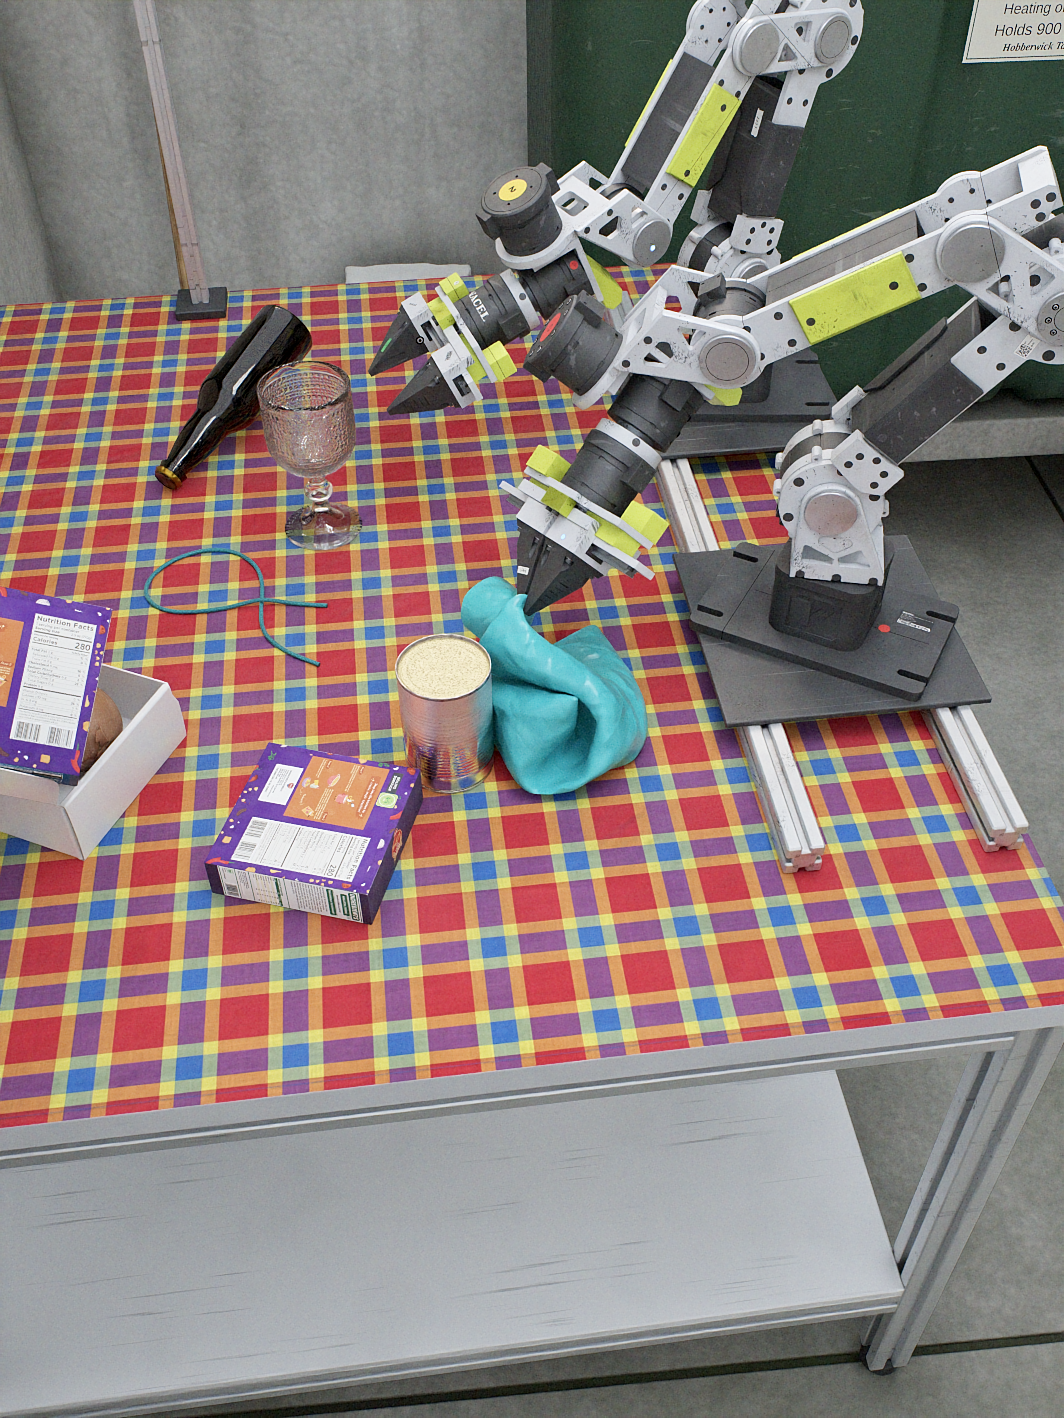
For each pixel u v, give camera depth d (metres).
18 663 0.986
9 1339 1.310
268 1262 1.362
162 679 1.221
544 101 1.943
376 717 1.187
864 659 1.170
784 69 1.226
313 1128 0.984
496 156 2.522
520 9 2.349
